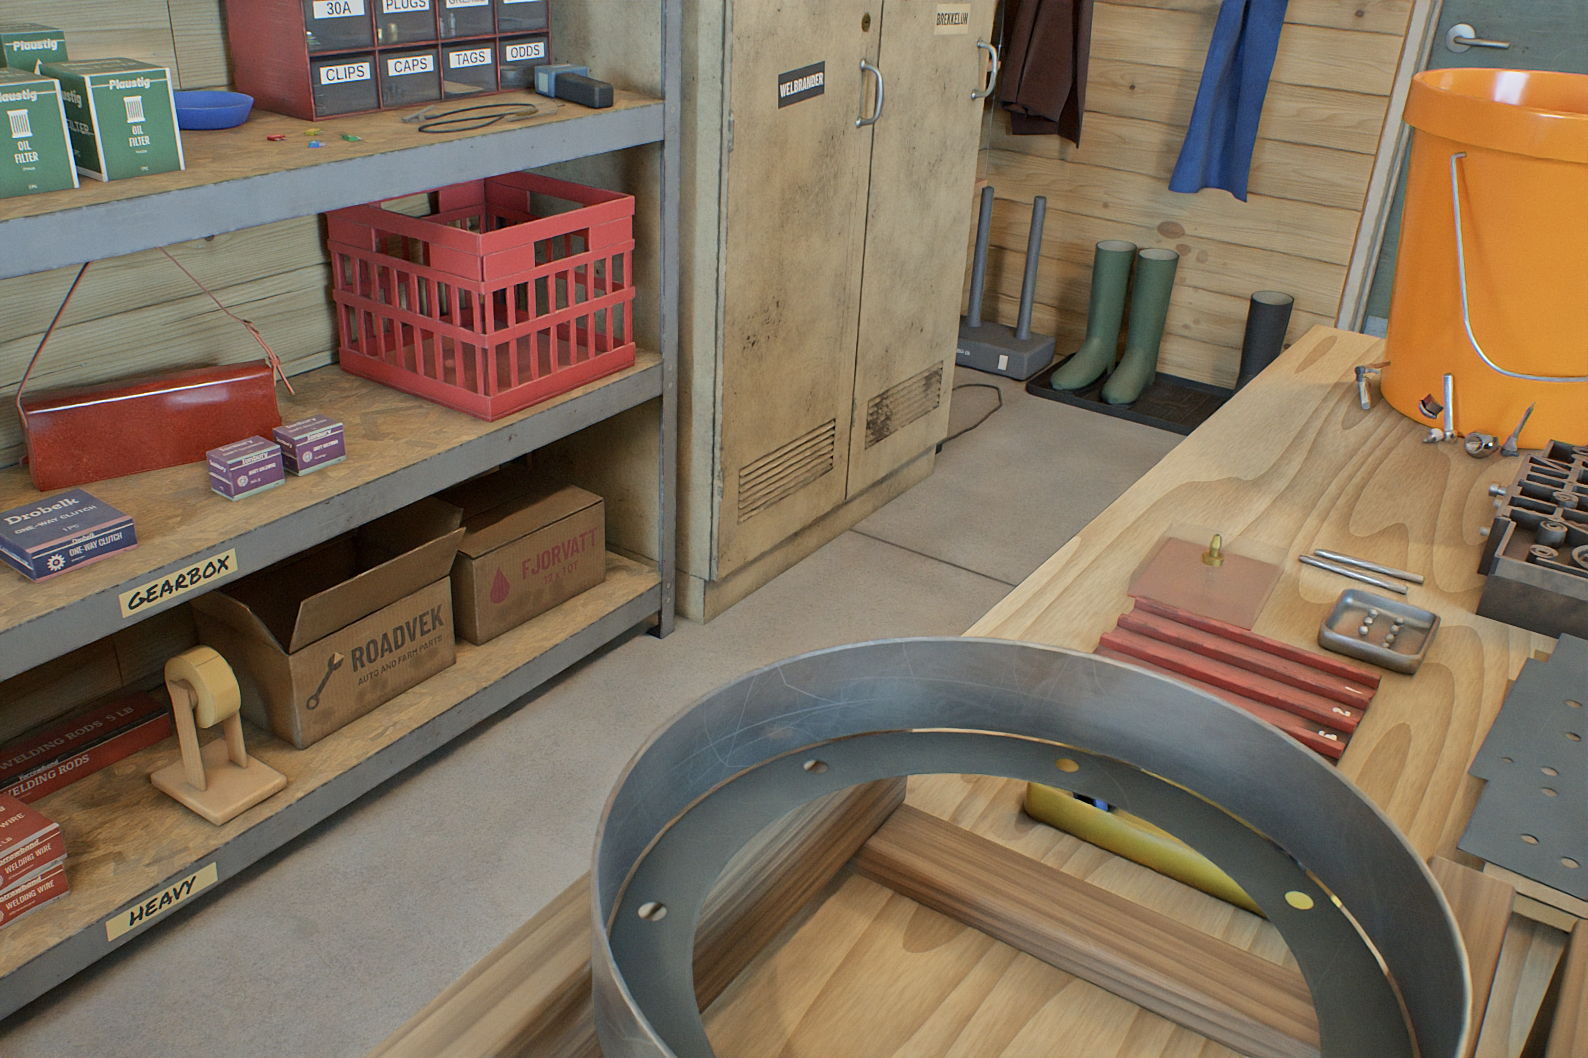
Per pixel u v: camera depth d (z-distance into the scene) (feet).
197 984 5.648
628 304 7.183
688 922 1.510
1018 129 12.551
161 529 5.441
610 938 1.483
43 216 4.411
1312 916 1.570
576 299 8.022
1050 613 2.825
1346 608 2.886
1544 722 2.315
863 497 9.721
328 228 6.918
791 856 1.823
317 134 5.720
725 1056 1.759
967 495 10.289
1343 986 1.474
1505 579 2.852
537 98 6.733
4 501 5.588
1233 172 11.525
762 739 1.762
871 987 1.877
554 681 7.773
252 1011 5.535
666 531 7.928
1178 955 1.873
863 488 9.488
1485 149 3.471
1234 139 11.615
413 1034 1.355
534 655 7.284
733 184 7.165
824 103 7.658
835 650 1.764
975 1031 1.817
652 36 7.049
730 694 1.684
